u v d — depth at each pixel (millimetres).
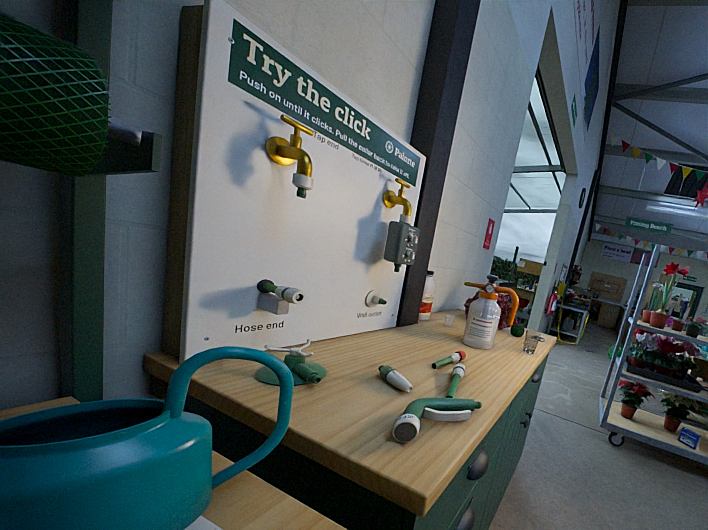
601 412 2359
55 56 264
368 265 871
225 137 487
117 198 454
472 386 729
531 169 5524
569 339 6112
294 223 635
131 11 418
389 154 832
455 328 1272
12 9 338
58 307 428
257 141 531
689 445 2123
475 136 1426
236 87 483
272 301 593
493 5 1267
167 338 542
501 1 1316
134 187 468
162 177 494
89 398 443
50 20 362
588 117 4109
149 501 249
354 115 698
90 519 221
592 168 6158
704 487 1993
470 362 896
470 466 609
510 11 1412
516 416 1077
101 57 374
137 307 508
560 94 2742
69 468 213
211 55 445
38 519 202
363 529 434
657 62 4609
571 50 2517
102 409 265
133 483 237
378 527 425
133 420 293
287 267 646
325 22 667
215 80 457
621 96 5064
